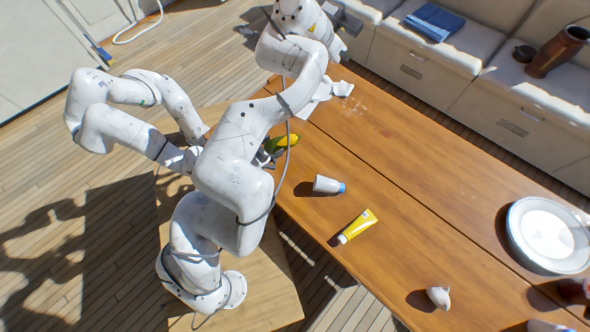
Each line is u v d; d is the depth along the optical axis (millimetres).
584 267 765
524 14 1543
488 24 1700
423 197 905
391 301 764
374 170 959
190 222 465
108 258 1516
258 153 762
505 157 1765
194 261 476
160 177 1111
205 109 1281
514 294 760
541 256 787
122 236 1575
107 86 717
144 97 836
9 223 1629
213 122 1242
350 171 960
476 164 960
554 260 782
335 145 1013
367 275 798
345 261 802
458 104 1766
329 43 544
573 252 793
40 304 1412
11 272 1493
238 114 411
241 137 409
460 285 776
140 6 2510
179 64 2266
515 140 1655
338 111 1090
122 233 1583
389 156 984
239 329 846
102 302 1409
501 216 867
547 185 1664
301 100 427
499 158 1763
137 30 2501
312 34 475
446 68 1641
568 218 837
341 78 1178
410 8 1812
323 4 580
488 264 799
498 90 1505
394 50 1832
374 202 903
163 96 926
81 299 1419
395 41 1765
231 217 460
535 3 1473
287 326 1337
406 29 1712
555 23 1458
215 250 520
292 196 924
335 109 1096
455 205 889
